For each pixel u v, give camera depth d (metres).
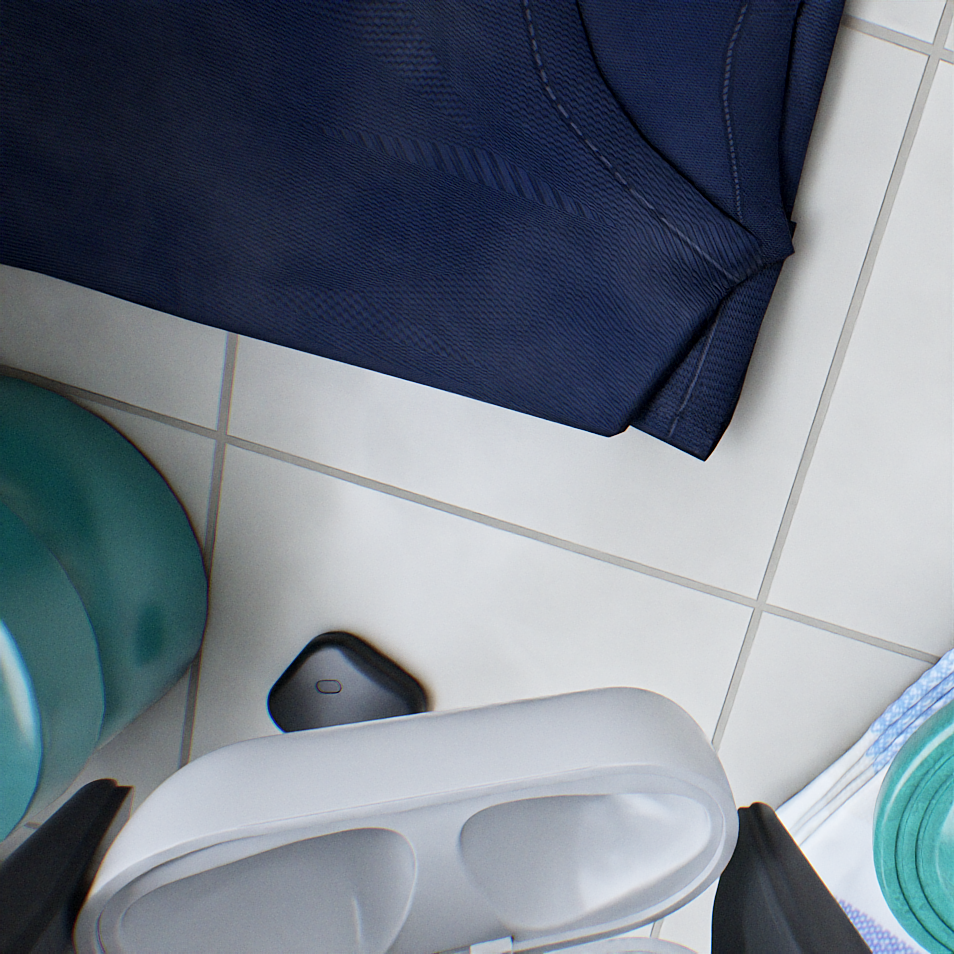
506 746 0.074
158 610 0.263
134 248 0.232
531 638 0.284
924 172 0.239
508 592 0.279
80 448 0.256
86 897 0.065
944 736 0.251
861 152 0.238
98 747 0.266
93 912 0.065
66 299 0.259
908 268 0.246
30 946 0.060
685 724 0.081
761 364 0.255
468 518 0.273
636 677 0.286
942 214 0.242
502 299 0.236
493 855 0.080
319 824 0.067
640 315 0.237
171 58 0.224
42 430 0.252
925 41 0.230
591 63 0.226
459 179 0.231
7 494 0.234
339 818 0.068
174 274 0.235
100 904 0.065
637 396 0.242
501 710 0.078
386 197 0.231
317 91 0.225
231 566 0.281
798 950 0.077
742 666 0.283
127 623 0.253
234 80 0.225
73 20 0.222
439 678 0.289
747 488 0.266
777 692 0.285
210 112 0.226
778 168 0.231
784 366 0.255
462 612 0.282
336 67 0.224
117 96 0.225
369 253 0.234
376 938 0.078
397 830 0.071
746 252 0.236
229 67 0.224
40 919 0.062
